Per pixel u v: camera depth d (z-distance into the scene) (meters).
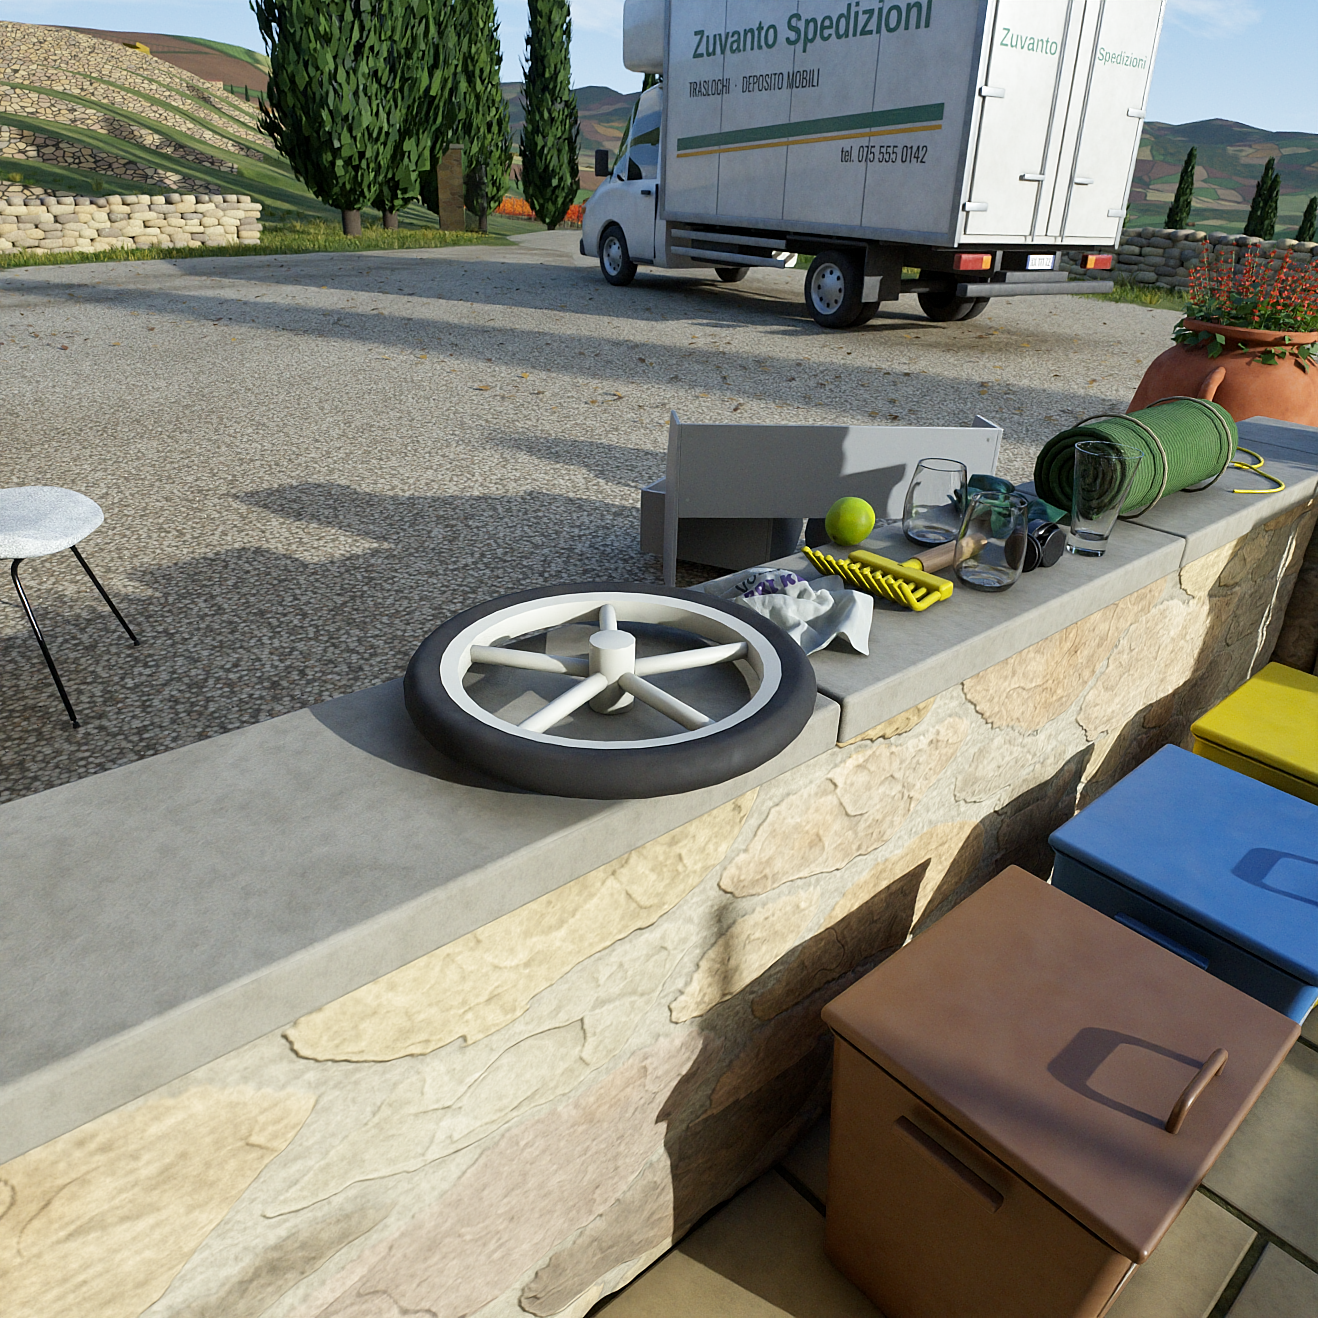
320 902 0.663
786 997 1.138
